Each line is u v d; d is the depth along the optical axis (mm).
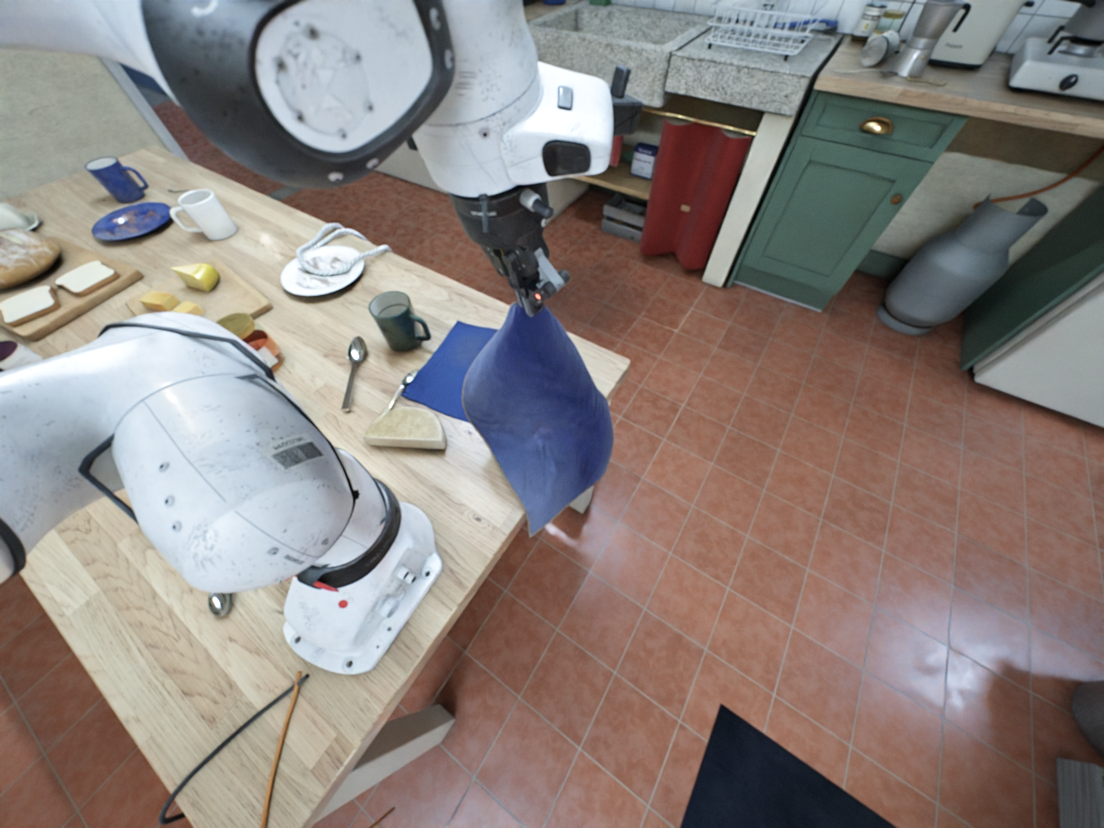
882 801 953
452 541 572
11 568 213
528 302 412
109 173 1072
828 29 1544
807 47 1488
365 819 947
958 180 1683
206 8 121
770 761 996
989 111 1155
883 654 1125
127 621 518
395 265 952
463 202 272
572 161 241
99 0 160
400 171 2718
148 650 498
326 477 248
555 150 235
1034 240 1684
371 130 167
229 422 235
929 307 1695
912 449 1500
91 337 823
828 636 1152
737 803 953
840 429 1554
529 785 977
